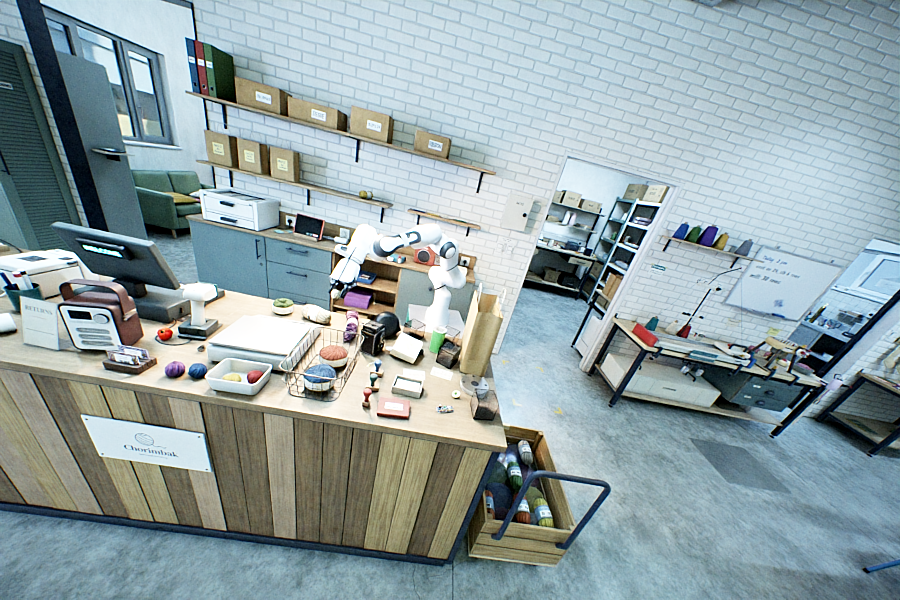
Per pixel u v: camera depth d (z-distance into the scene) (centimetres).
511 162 240.2
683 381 284.9
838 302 472.0
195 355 99.4
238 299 137.1
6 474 107.4
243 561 122.4
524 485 103.3
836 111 223.1
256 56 211.0
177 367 88.5
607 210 569.7
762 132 229.3
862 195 249.2
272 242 236.9
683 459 241.1
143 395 89.6
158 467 104.6
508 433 174.6
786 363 282.8
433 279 189.5
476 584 133.7
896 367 322.3
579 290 580.1
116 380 84.0
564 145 234.4
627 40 205.4
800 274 279.5
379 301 293.2
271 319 119.7
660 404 309.3
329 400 95.3
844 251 271.0
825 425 353.4
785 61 210.2
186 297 102.6
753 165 239.8
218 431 96.4
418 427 93.9
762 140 232.1
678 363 328.7
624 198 541.1
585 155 237.3
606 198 560.0
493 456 99.5
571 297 600.7
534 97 220.6
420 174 244.8
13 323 89.1
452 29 203.5
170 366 87.7
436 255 251.8
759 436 298.2
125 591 107.5
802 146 233.6
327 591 120.1
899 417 362.6
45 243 242.7
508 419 235.6
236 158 231.8
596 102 221.8
